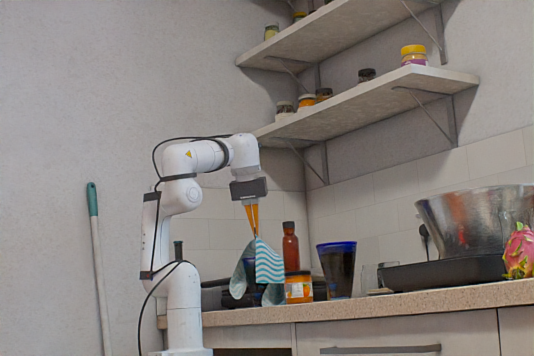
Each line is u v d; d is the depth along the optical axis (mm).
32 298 2160
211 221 2520
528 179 1936
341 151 2603
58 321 2187
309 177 2746
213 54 2666
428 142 2262
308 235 2717
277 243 2640
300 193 2735
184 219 2469
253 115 2704
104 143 2381
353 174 2544
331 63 2674
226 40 2707
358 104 2234
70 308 2215
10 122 2231
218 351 2422
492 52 2068
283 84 2803
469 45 2141
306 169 2764
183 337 1771
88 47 2416
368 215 2458
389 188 2382
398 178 2351
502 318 1279
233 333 2007
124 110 2441
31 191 2224
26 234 2190
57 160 2287
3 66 2252
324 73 2705
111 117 2412
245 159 2016
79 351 2202
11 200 2186
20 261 2164
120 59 2469
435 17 2251
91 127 2368
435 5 2249
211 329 2104
